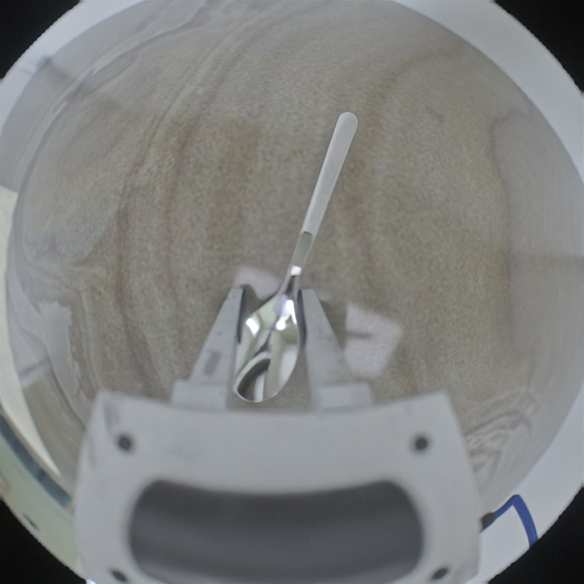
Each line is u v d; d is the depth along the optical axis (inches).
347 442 2.03
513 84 3.68
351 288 5.51
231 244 5.41
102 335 5.84
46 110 4.26
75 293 5.67
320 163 5.10
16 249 5.46
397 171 5.06
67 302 5.72
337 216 5.28
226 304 4.68
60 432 7.00
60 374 6.23
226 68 4.61
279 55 4.52
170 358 5.86
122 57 4.18
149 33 3.95
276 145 5.04
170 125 4.93
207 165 5.13
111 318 5.74
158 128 4.93
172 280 5.55
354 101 4.78
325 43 4.37
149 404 2.18
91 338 5.87
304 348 5.74
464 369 5.82
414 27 3.79
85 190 5.17
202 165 5.13
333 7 3.84
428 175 5.04
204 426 2.10
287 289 4.69
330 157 4.72
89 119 4.72
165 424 2.03
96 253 5.47
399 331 5.65
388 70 4.50
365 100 4.76
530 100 3.68
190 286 5.56
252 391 5.57
